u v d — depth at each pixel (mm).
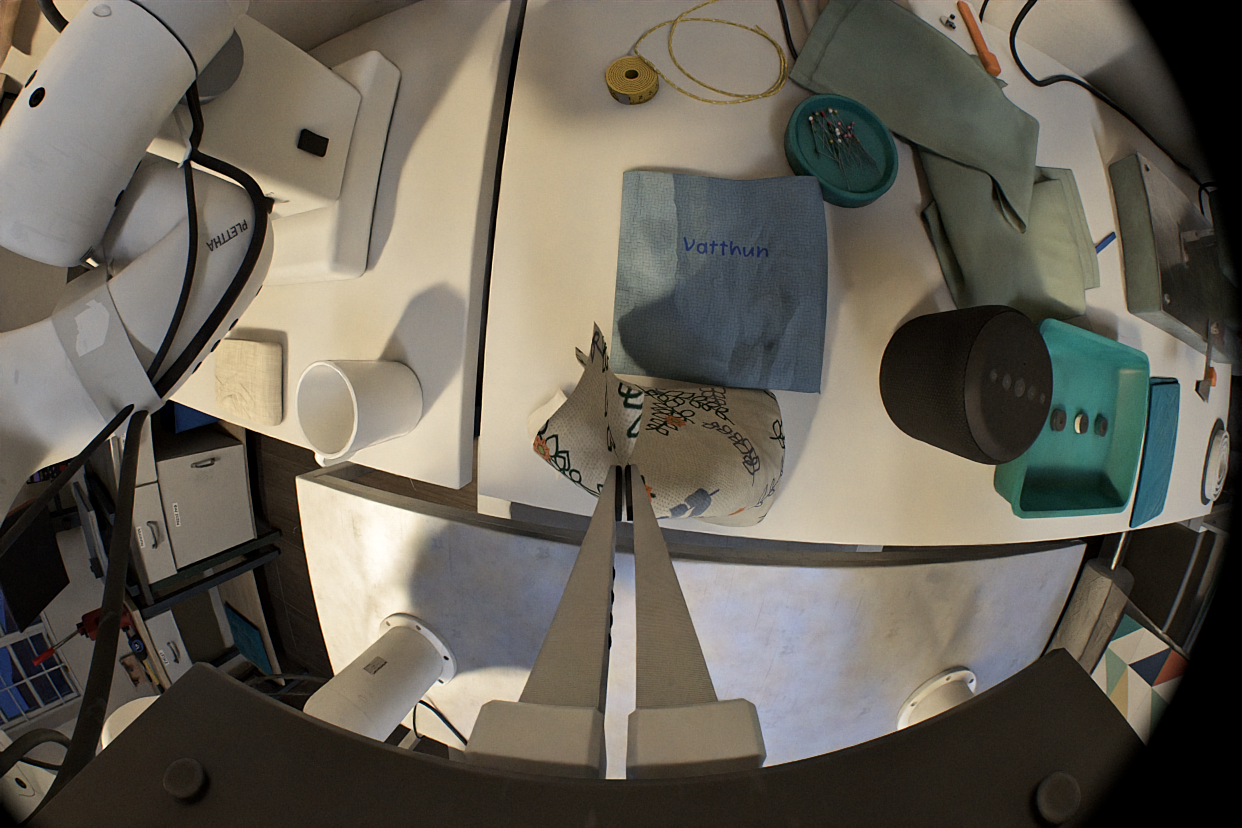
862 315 258
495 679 431
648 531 98
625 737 385
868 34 191
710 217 285
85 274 101
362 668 359
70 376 74
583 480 177
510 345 345
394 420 332
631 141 302
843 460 270
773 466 239
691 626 61
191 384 531
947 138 202
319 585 514
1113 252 132
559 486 341
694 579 353
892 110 218
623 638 378
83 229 78
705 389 289
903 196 235
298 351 427
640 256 302
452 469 371
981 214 192
